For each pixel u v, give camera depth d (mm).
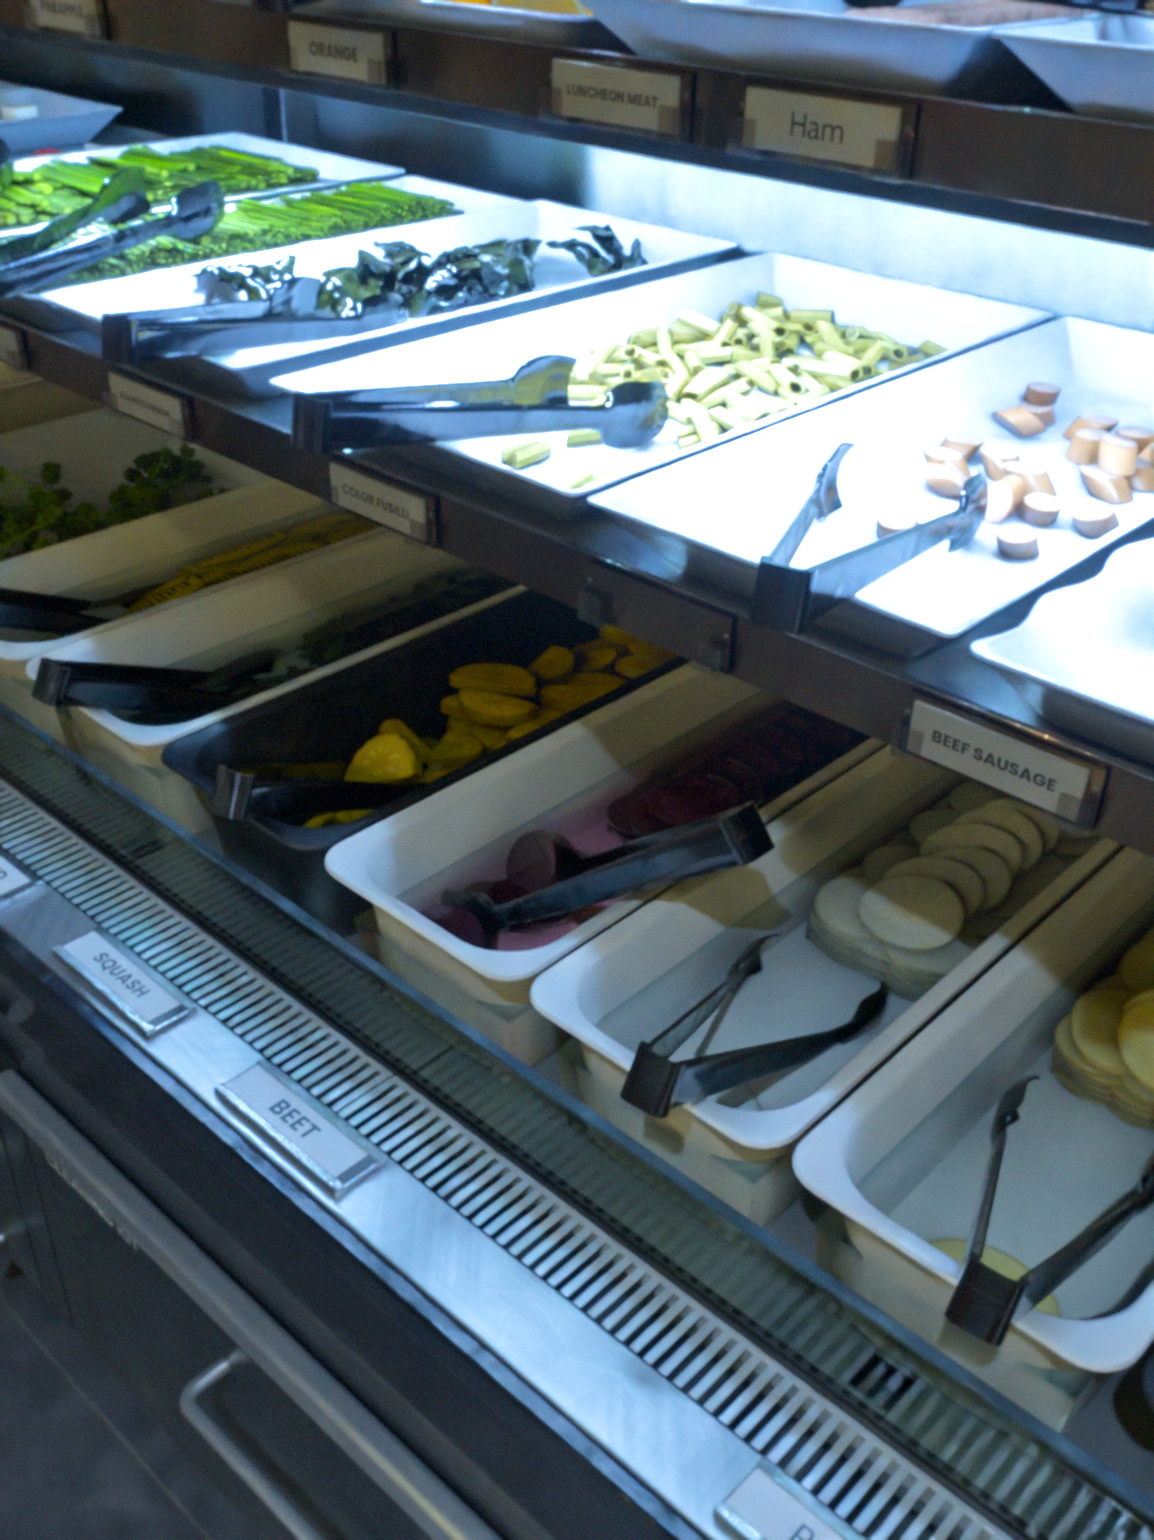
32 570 1175
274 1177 750
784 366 971
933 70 592
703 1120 675
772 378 971
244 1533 1117
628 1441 630
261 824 863
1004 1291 544
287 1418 891
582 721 974
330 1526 914
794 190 1199
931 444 894
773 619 580
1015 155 586
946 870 897
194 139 1552
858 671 645
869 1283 663
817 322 1062
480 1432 698
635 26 677
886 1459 631
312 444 728
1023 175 586
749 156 709
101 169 1401
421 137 1466
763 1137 663
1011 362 971
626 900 811
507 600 1127
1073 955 820
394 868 872
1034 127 576
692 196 1269
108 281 1048
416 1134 850
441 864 902
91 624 1126
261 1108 785
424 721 1086
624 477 750
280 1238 779
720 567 698
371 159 1527
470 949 772
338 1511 892
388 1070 823
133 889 958
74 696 948
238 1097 789
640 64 691
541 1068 839
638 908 833
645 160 1289
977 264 1115
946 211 651
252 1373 904
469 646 1097
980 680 656
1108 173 564
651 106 689
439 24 773
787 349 1059
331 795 894
